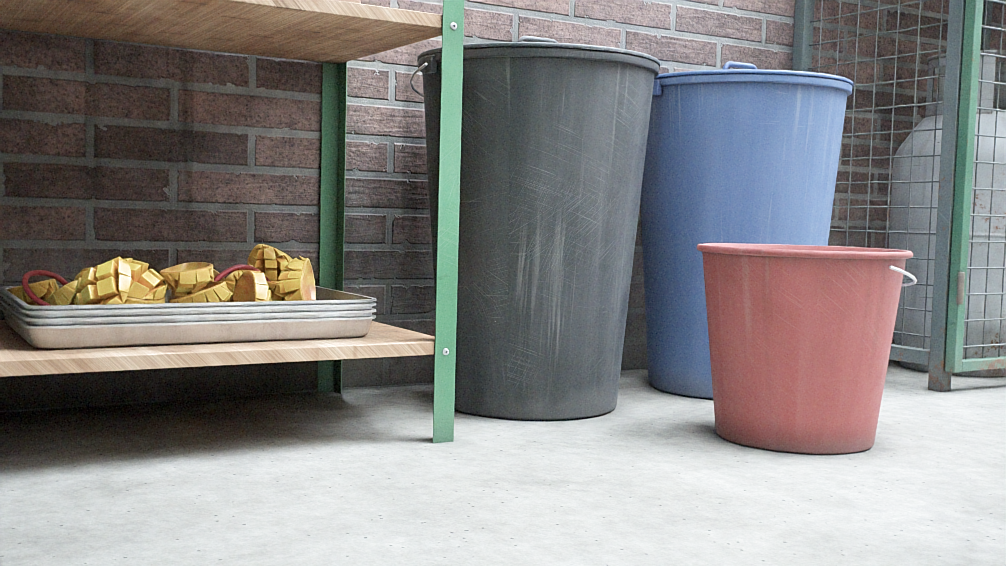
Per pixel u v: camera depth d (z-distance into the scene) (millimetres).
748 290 1458
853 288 1421
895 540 1080
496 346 1630
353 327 1463
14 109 1575
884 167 2534
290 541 1020
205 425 1543
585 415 1664
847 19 2437
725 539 1065
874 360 1462
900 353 2118
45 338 1267
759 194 1810
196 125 1710
